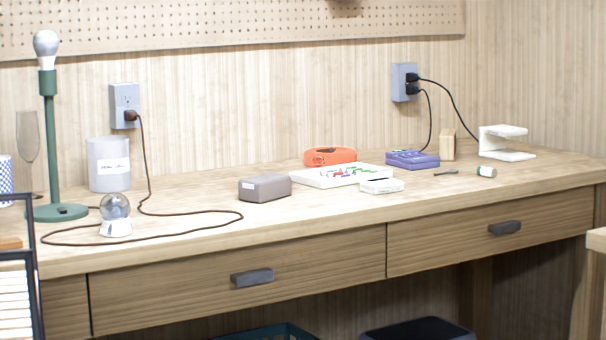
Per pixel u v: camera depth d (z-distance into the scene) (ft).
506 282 10.313
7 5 7.267
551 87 9.375
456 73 9.812
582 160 8.516
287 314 9.183
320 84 8.975
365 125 9.314
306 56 8.849
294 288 6.782
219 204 7.072
